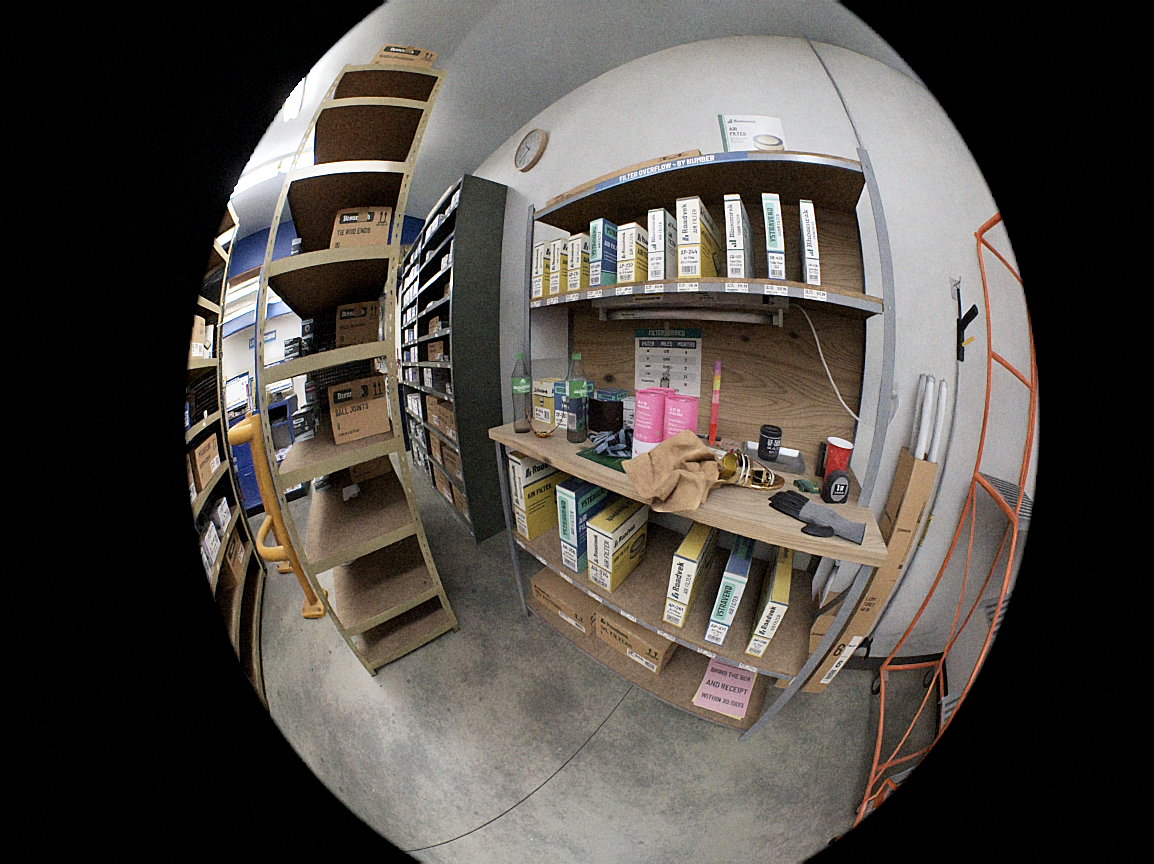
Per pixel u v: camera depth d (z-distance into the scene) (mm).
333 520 674
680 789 394
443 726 513
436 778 273
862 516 399
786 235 648
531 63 693
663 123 772
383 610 687
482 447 1653
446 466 1852
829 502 471
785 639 537
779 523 440
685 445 613
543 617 1084
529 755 519
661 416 674
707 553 721
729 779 383
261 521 736
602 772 488
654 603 753
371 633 699
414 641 789
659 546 1018
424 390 1860
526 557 1620
